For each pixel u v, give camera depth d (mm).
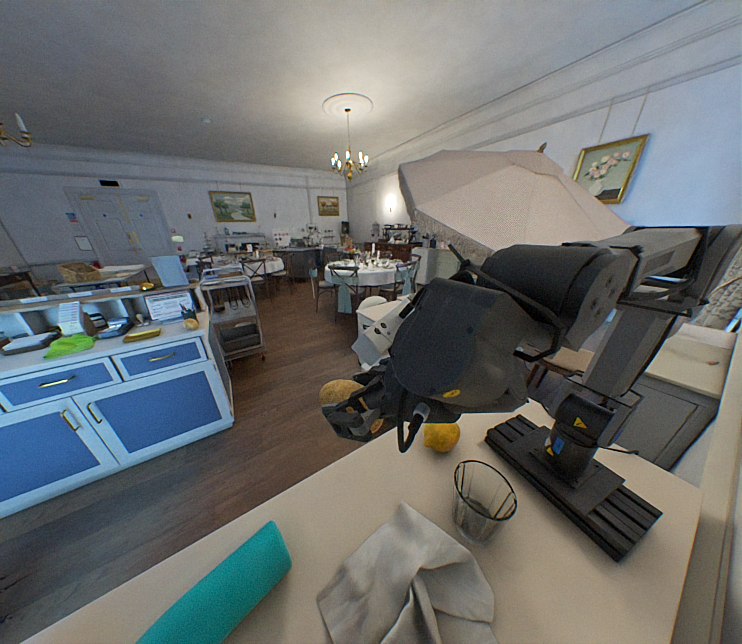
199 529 1110
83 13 1956
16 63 2485
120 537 1091
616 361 337
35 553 1046
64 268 3112
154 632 257
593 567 340
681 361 1014
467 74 2940
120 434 1275
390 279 3351
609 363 344
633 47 2468
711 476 494
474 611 298
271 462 1418
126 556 1026
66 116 3610
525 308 157
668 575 330
